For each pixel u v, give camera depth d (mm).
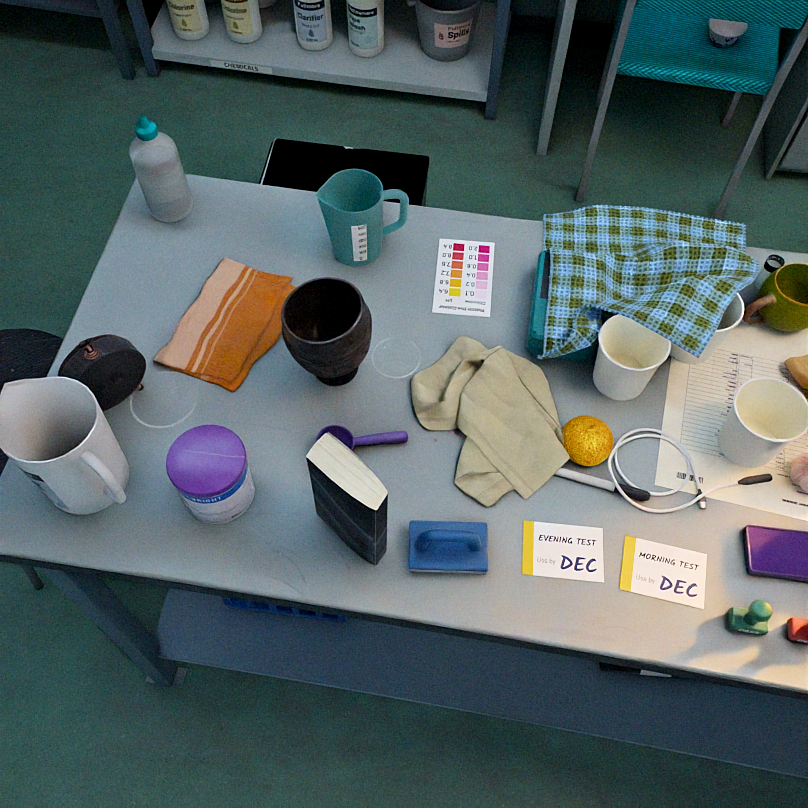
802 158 2608
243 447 1126
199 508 1138
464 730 1886
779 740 1715
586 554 1163
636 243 1435
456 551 1144
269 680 1935
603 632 1112
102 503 1177
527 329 1351
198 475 1103
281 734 1879
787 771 1688
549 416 1257
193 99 2881
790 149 2588
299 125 2826
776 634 1114
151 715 1898
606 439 1217
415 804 1813
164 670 1852
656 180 2713
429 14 2681
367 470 1031
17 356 1651
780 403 1213
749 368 1316
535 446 1230
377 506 1008
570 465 1231
